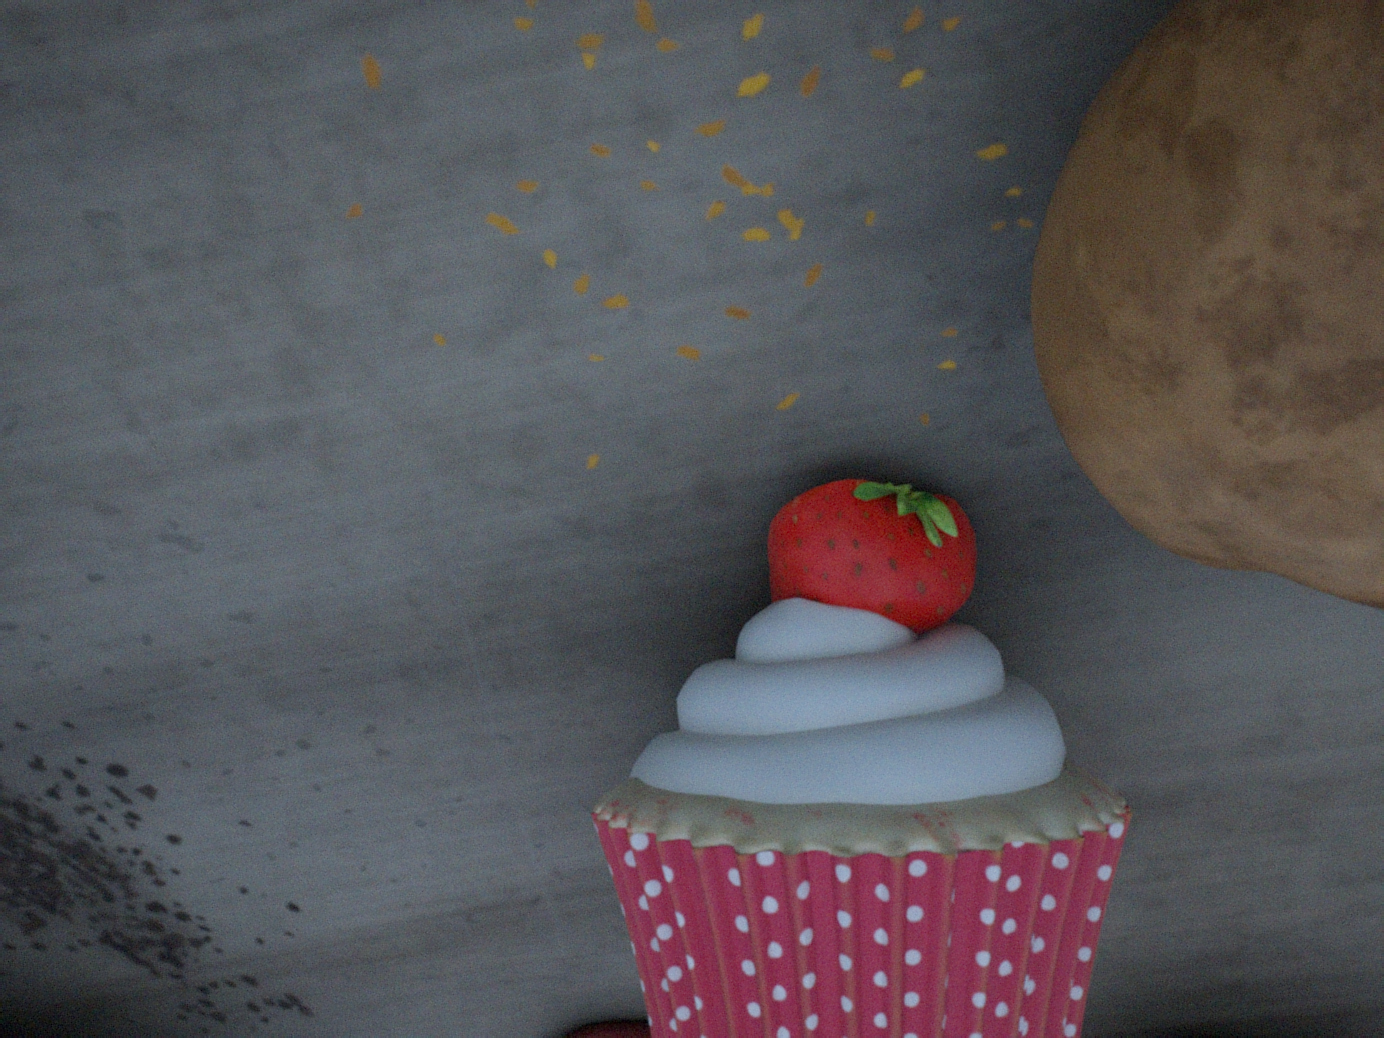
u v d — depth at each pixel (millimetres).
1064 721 261
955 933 201
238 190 203
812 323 214
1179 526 173
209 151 200
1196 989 306
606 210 204
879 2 187
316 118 197
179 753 269
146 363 220
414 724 264
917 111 195
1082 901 210
